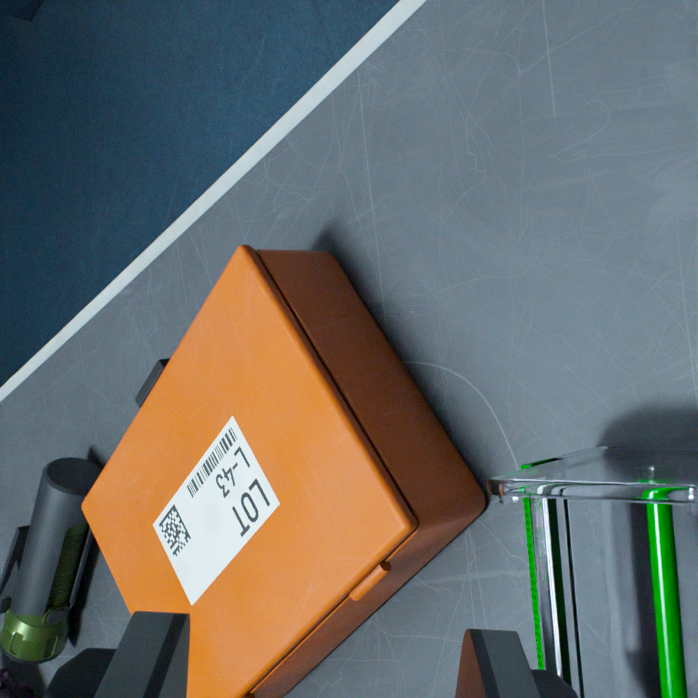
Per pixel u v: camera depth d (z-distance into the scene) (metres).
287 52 1.672
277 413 0.374
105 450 0.570
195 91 1.864
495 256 0.355
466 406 0.374
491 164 0.351
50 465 0.556
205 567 0.422
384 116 0.384
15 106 2.352
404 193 0.382
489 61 0.346
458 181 0.362
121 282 0.541
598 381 0.331
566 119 0.327
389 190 0.387
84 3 2.084
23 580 0.580
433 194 0.371
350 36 1.565
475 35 0.348
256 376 0.380
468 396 0.372
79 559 0.586
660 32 0.300
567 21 0.322
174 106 1.916
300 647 0.401
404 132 0.377
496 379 0.362
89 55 2.100
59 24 2.164
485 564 0.377
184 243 0.488
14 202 2.425
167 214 1.983
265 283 0.372
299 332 0.365
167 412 0.428
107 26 2.038
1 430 0.662
